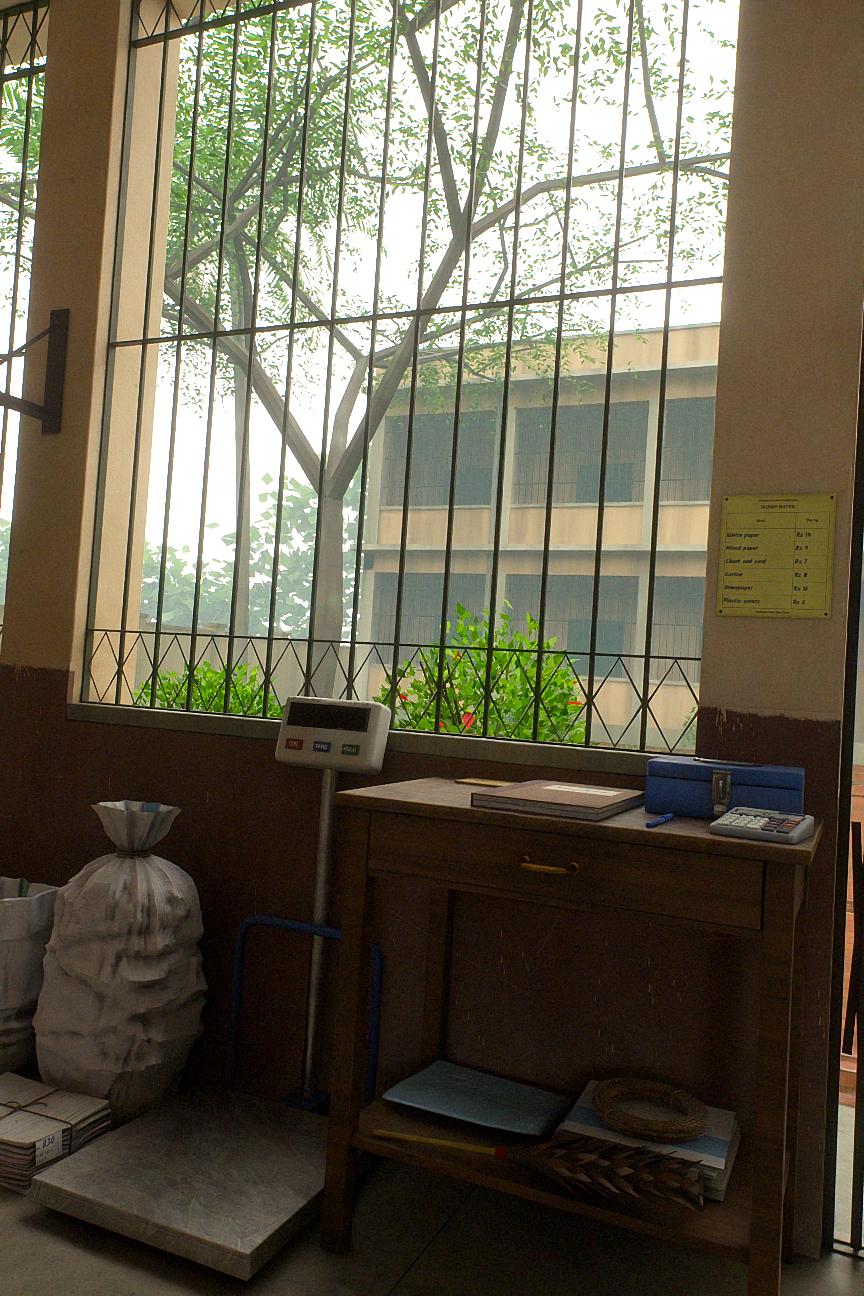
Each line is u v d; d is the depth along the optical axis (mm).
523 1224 1754
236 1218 1600
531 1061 1942
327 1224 1640
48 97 2659
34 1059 2280
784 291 1837
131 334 2660
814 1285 1636
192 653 2416
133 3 2616
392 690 2182
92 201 2572
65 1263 1562
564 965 1927
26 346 2482
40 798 2516
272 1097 2179
